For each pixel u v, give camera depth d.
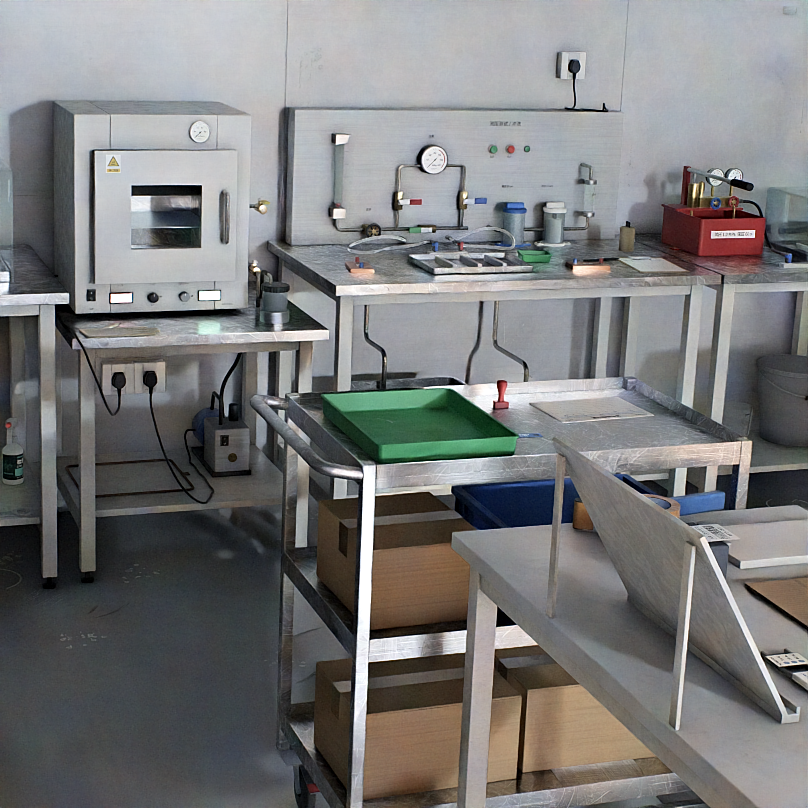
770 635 2.663
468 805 3.151
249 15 5.325
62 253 5.076
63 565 5.053
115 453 5.454
